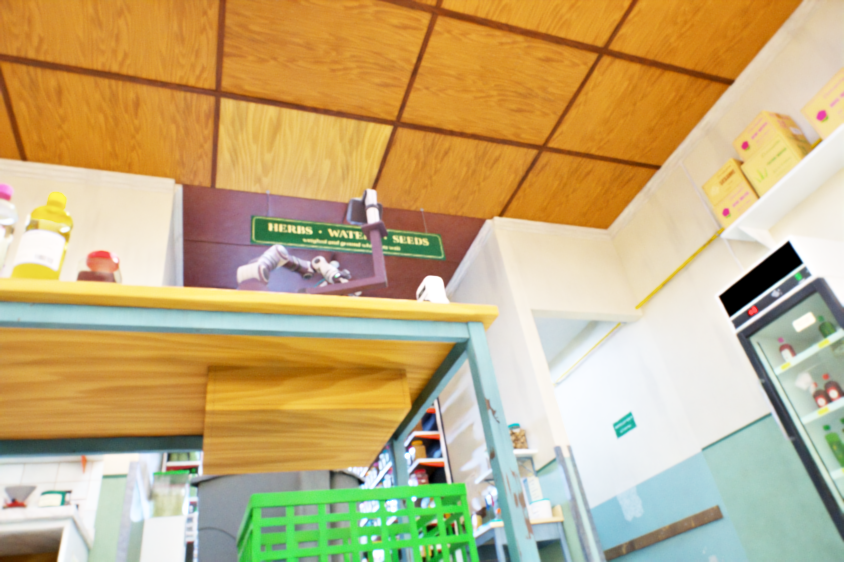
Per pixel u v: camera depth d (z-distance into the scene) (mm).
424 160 4441
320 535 998
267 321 1160
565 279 5003
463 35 3614
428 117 4104
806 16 3786
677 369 4648
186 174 4203
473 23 3543
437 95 3959
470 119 4175
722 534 4149
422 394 1593
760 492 3888
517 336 4584
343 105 3911
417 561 1027
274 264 1621
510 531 1076
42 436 1487
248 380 1323
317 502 1025
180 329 1100
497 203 4982
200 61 3496
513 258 4948
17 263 1095
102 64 3419
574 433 5890
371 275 5579
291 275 5388
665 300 4820
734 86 4244
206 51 3449
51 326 1031
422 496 1096
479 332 1311
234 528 2062
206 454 1467
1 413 1354
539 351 4433
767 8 3779
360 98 3885
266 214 4672
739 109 4246
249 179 4334
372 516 1046
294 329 1169
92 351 1194
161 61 3459
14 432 1445
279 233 4246
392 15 3436
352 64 3665
